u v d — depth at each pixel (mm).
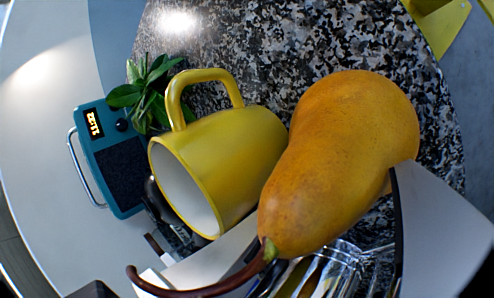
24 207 160
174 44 218
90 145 271
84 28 477
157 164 128
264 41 137
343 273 83
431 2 308
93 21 512
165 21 220
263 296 84
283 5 118
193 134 99
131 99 211
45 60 343
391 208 93
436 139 66
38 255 119
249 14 138
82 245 223
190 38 194
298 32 117
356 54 96
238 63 160
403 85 79
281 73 135
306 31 113
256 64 148
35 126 269
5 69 222
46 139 282
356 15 88
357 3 85
